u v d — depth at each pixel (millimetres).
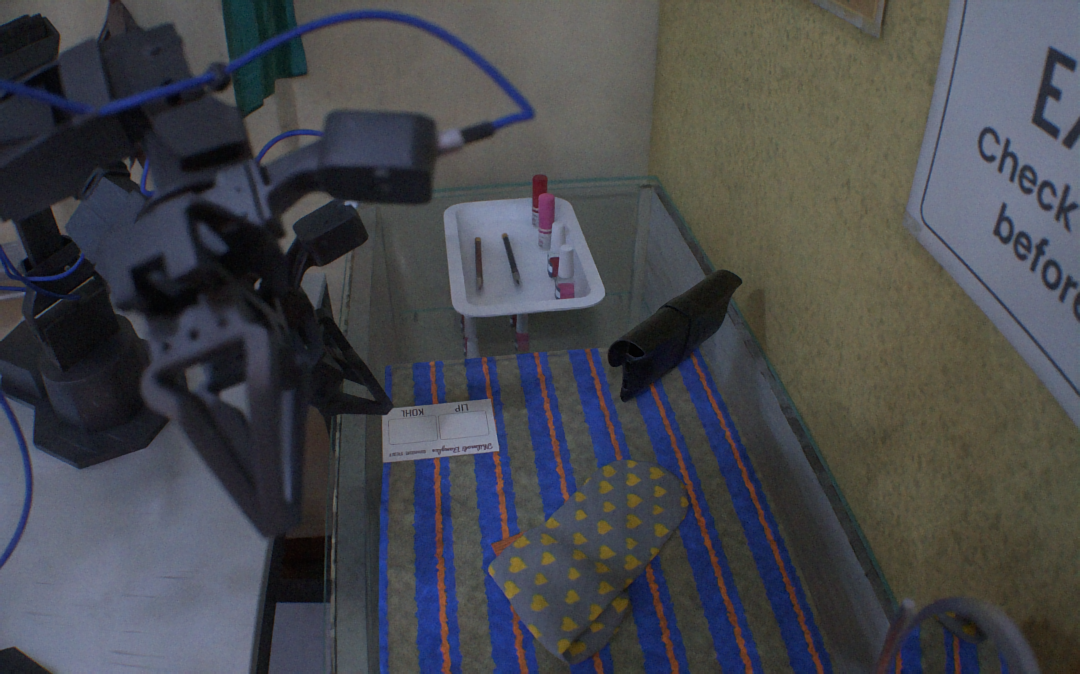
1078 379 335
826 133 607
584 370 765
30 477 338
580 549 587
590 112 1097
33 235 611
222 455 256
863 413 599
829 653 508
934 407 493
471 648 519
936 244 464
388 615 538
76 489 655
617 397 734
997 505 420
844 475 638
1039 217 355
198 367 811
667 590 560
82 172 299
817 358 677
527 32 1002
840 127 582
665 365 721
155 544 612
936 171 451
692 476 654
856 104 550
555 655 505
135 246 217
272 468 261
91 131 267
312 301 913
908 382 526
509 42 1007
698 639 525
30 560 578
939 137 441
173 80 277
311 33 946
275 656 1140
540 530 597
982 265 416
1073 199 324
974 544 445
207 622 554
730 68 793
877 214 546
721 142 854
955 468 469
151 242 218
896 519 550
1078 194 320
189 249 220
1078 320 332
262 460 259
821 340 666
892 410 552
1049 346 359
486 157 1118
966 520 455
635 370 695
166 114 273
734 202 840
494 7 970
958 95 411
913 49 457
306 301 553
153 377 246
